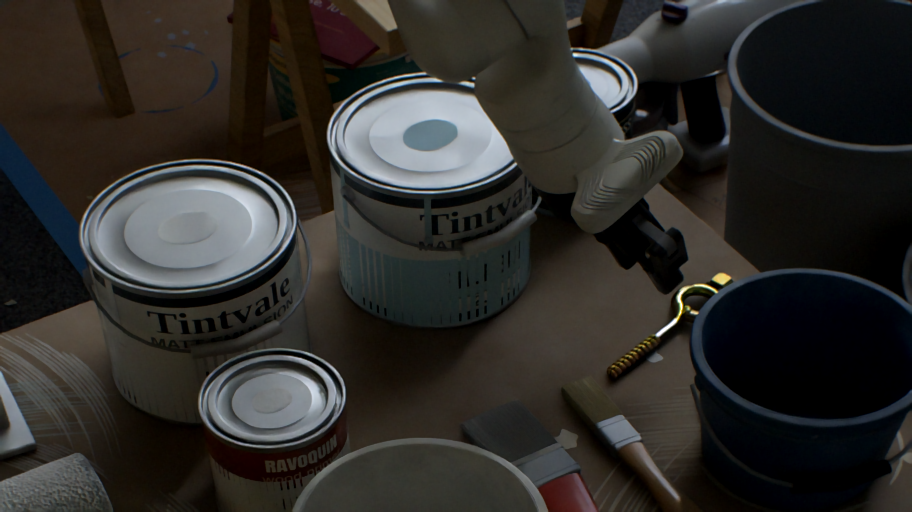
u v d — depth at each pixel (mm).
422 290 1459
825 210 1632
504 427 1399
